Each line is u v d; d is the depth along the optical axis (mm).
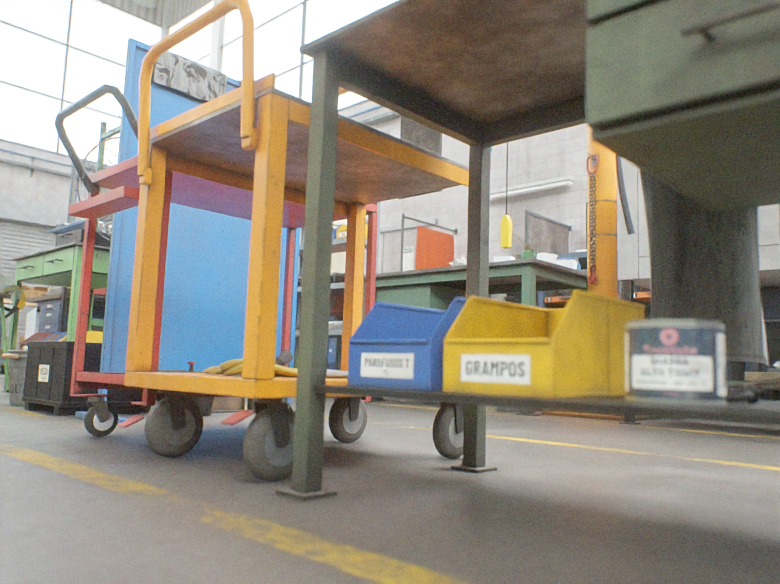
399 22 1177
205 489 1223
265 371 1263
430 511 1099
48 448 1698
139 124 1622
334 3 10393
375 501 1165
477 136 1643
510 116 1592
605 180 3859
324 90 1267
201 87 2816
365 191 2032
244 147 1324
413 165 1619
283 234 3125
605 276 3793
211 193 2107
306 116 1375
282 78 11141
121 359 2521
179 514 1016
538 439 2353
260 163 1312
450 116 1566
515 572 779
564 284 4395
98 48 13173
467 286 1629
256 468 1298
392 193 2045
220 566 764
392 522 1011
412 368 1133
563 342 979
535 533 972
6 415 2587
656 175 1031
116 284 2524
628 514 1128
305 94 10652
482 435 1580
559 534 971
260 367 1255
